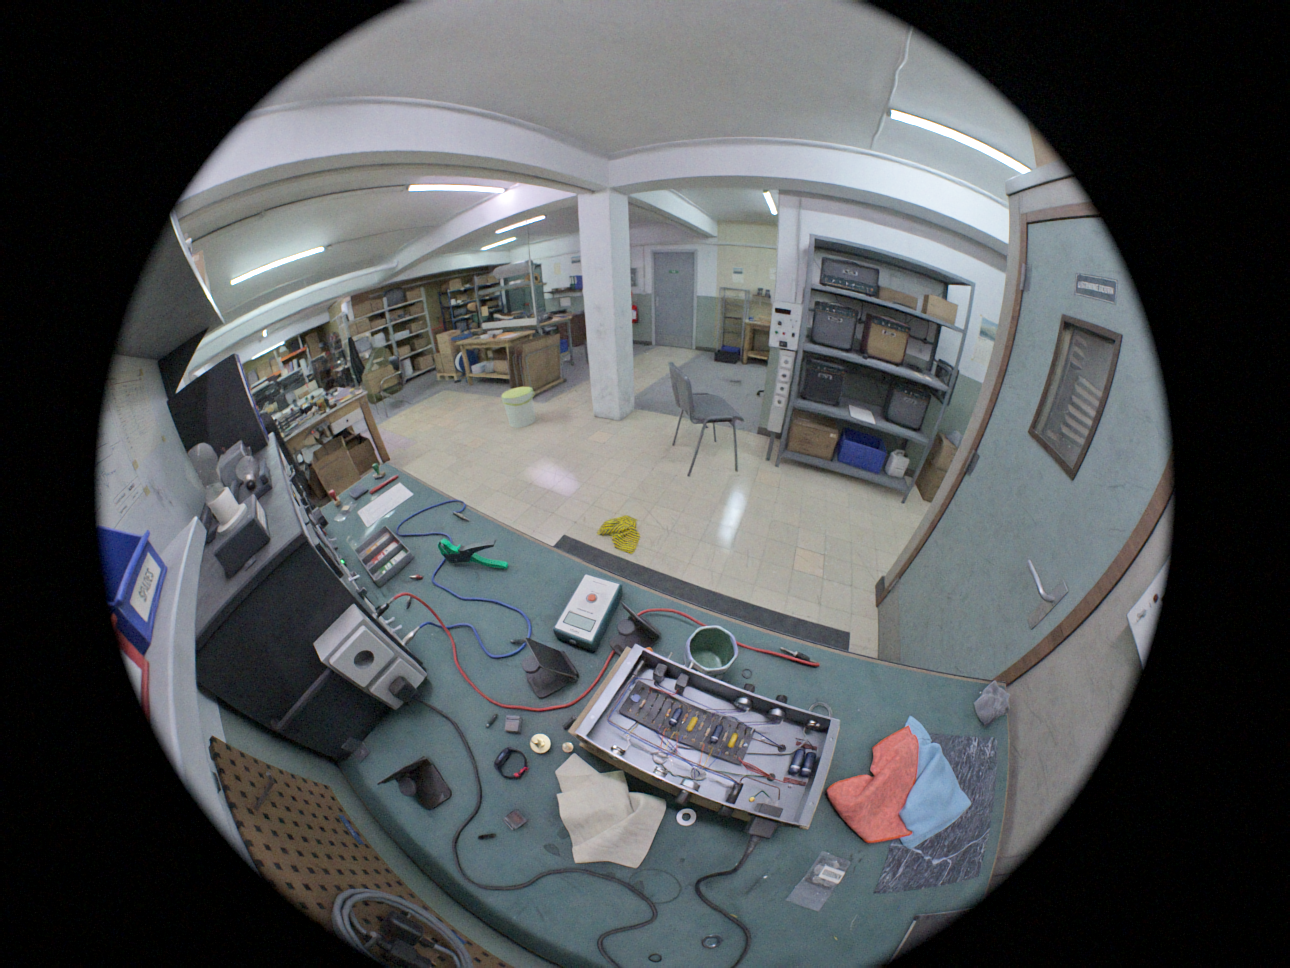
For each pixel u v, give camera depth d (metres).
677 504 2.228
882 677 0.437
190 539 0.079
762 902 0.159
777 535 1.941
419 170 0.886
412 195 1.630
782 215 1.786
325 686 0.283
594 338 2.901
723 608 1.538
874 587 1.525
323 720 0.265
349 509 0.901
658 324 6.156
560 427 3.279
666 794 0.338
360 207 1.365
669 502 2.248
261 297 1.817
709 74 0.613
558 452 2.857
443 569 0.709
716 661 0.522
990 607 0.523
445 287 5.989
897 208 1.210
